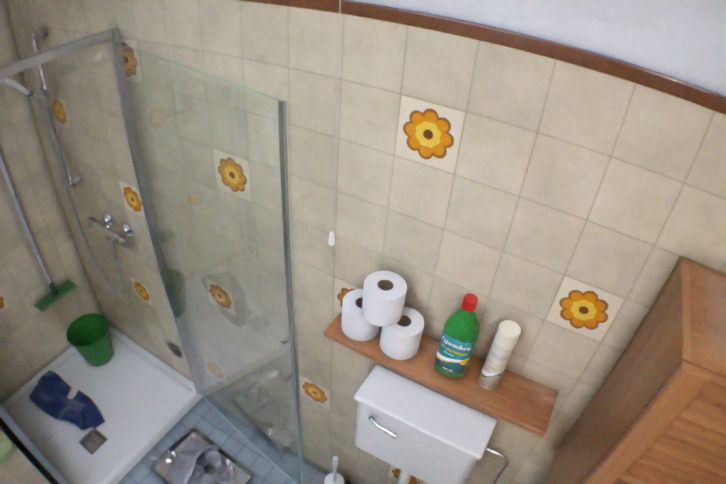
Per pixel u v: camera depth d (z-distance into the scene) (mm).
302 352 1738
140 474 2134
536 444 1359
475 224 1067
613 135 803
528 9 771
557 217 951
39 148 2042
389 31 921
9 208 1996
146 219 1746
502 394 1188
